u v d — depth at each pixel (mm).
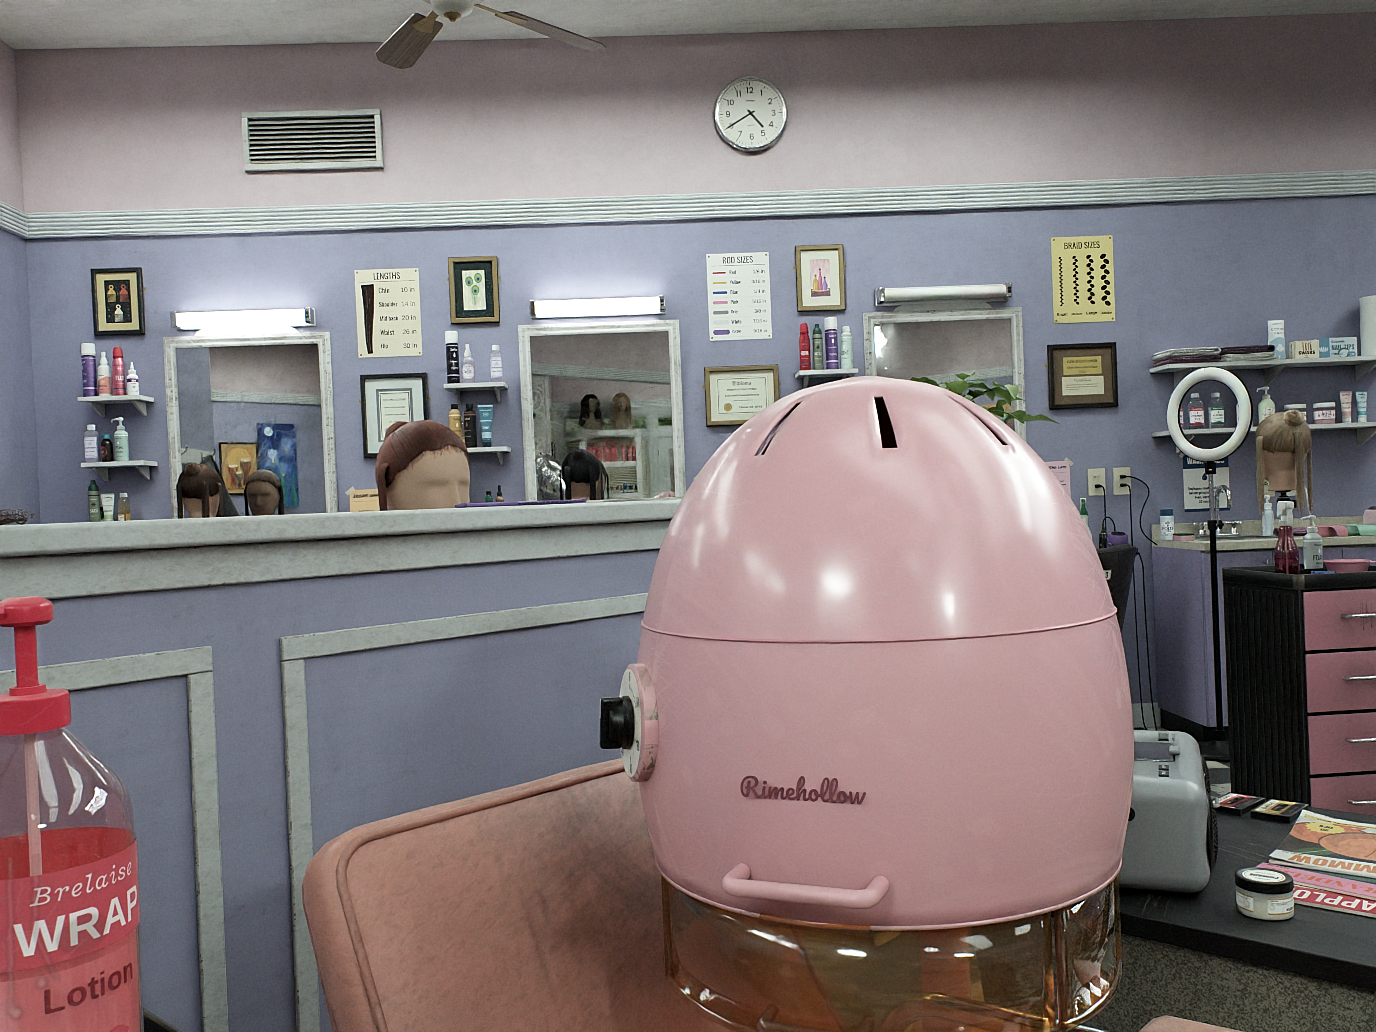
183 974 1260
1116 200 5476
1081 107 5488
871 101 5452
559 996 996
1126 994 1650
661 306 5345
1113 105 5493
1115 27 5489
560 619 1648
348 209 5348
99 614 1204
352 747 1412
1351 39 5529
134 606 1229
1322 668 3447
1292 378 5542
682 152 5424
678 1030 1052
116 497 5353
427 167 5383
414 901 964
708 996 1091
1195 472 5528
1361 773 3710
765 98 5404
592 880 1080
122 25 5094
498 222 5374
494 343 5405
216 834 1282
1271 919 1556
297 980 1349
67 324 5334
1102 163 5495
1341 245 5541
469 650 1540
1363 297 5435
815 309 5435
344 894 932
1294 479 4051
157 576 1240
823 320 5458
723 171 5432
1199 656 5084
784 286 5449
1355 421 5556
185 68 5338
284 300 5368
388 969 927
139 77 5331
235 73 5346
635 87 5412
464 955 964
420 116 5378
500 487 5293
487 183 5393
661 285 5429
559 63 5398
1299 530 5317
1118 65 5492
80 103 5323
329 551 1387
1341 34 5527
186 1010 1262
